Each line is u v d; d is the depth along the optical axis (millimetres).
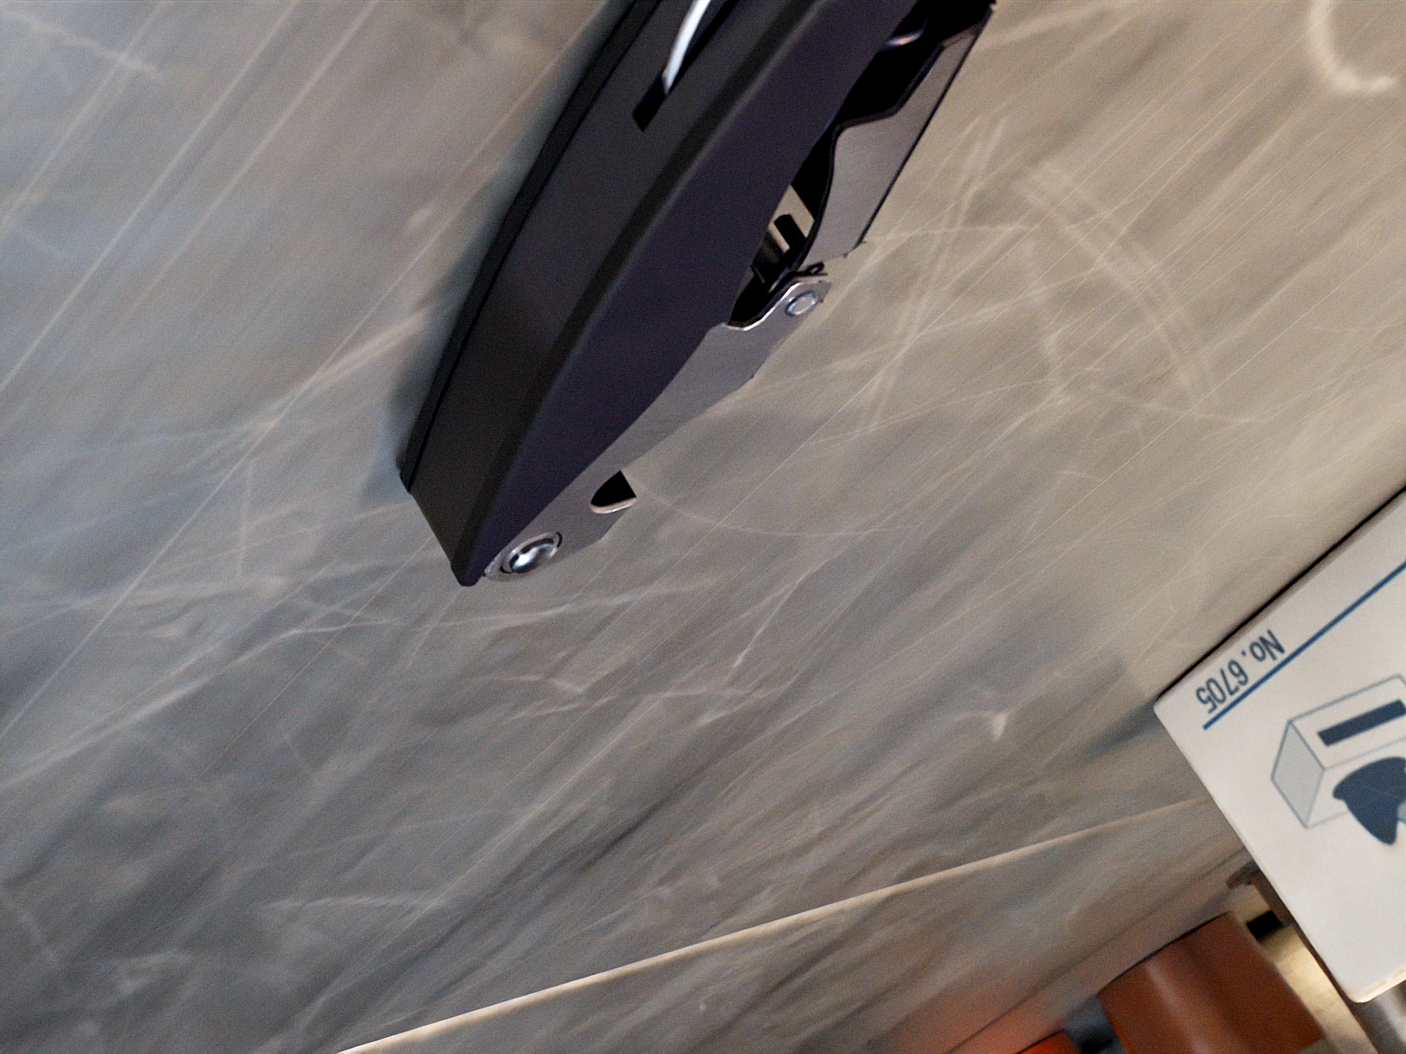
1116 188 261
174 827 278
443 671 281
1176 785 693
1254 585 496
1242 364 348
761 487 284
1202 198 279
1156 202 272
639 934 472
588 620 292
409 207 185
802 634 349
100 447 192
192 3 151
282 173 172
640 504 268
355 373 204
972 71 217
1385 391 408
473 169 186
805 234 229
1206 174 272
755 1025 662
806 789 440
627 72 178
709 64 171
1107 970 1097
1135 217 272
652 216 178
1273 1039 1117
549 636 290
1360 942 516
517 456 202
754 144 175
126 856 278
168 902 300
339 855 321
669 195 176
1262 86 258
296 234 180
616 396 202
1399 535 489
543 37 175
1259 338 341
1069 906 810
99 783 254
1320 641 509
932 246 248
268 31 157
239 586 230
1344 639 504
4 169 155
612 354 194
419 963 397
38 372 178
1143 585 441
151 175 164
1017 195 248
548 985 468
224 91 160
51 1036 323
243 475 210
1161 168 263
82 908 285
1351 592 501
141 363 185
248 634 241
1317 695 512
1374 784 506
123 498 202
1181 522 413
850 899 578
